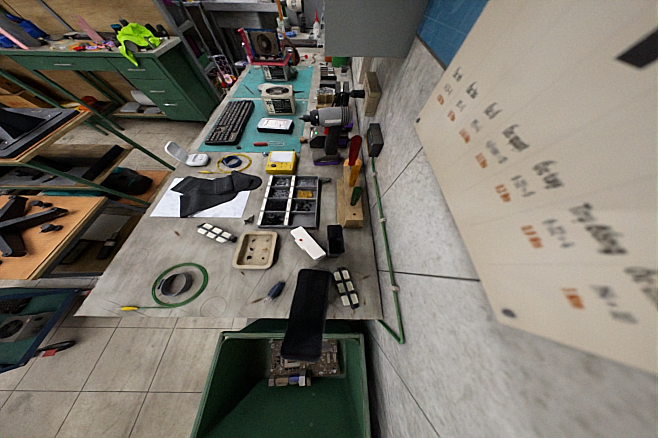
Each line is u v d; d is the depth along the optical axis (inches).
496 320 4.78
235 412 14.54
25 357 31.08
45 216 34.19
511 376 4.37
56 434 30.59
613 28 2.84
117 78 70.70
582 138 3.16
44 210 36.88
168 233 17.17
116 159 43.06
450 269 6.60
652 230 2.46
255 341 20.54
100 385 33.95
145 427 31.12
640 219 2.56
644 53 2.56
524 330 4.00
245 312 13.63
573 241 3.24
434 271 7.56
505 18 4.62
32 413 31.86
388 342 12.75
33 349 31.91
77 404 32.54
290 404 15.40
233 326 39.36
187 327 39.16
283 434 12.78
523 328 4.02
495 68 4.86
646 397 2.54
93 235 46.40
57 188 38.83
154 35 52.55
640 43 2.59
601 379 2.96
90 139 74.64
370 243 16.86
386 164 14.15
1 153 27.89
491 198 4.89
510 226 4.36
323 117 15.72
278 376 17.76
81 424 31.22
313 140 22.84
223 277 15.01
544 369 3.72
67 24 54.73
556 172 3.51
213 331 38.82
